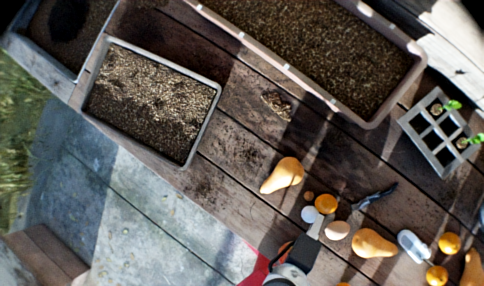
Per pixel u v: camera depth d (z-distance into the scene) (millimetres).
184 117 617
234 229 679
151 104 629
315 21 457
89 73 699
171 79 606
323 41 460
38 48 782
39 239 1786
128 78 630
